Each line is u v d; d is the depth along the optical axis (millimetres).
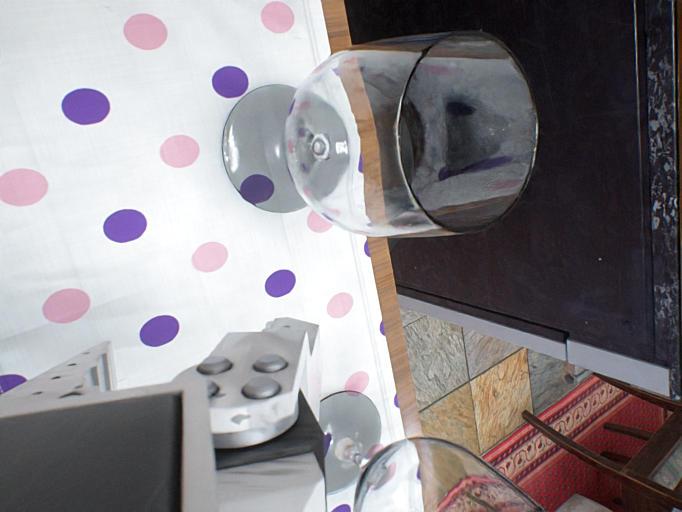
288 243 299
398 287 1000
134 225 252
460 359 1745
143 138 249
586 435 2237
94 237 243
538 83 611
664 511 1591
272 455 78
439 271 871
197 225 269
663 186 532
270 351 99
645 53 509
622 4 509
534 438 2028
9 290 227
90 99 235
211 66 262
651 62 505
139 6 240
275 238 294
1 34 214
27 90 221
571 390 2137
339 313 325
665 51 492
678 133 506
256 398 80
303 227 303
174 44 251
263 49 276
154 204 256
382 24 795
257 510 69
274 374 88
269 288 296
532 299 724
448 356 1711
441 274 870
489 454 1889
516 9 604
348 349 333
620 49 524
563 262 662
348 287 327
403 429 371
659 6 484
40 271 233
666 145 517
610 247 602
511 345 1884
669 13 479
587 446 2253
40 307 235
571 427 2164
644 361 617
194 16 254
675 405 1860
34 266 231
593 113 568
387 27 788
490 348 1822
